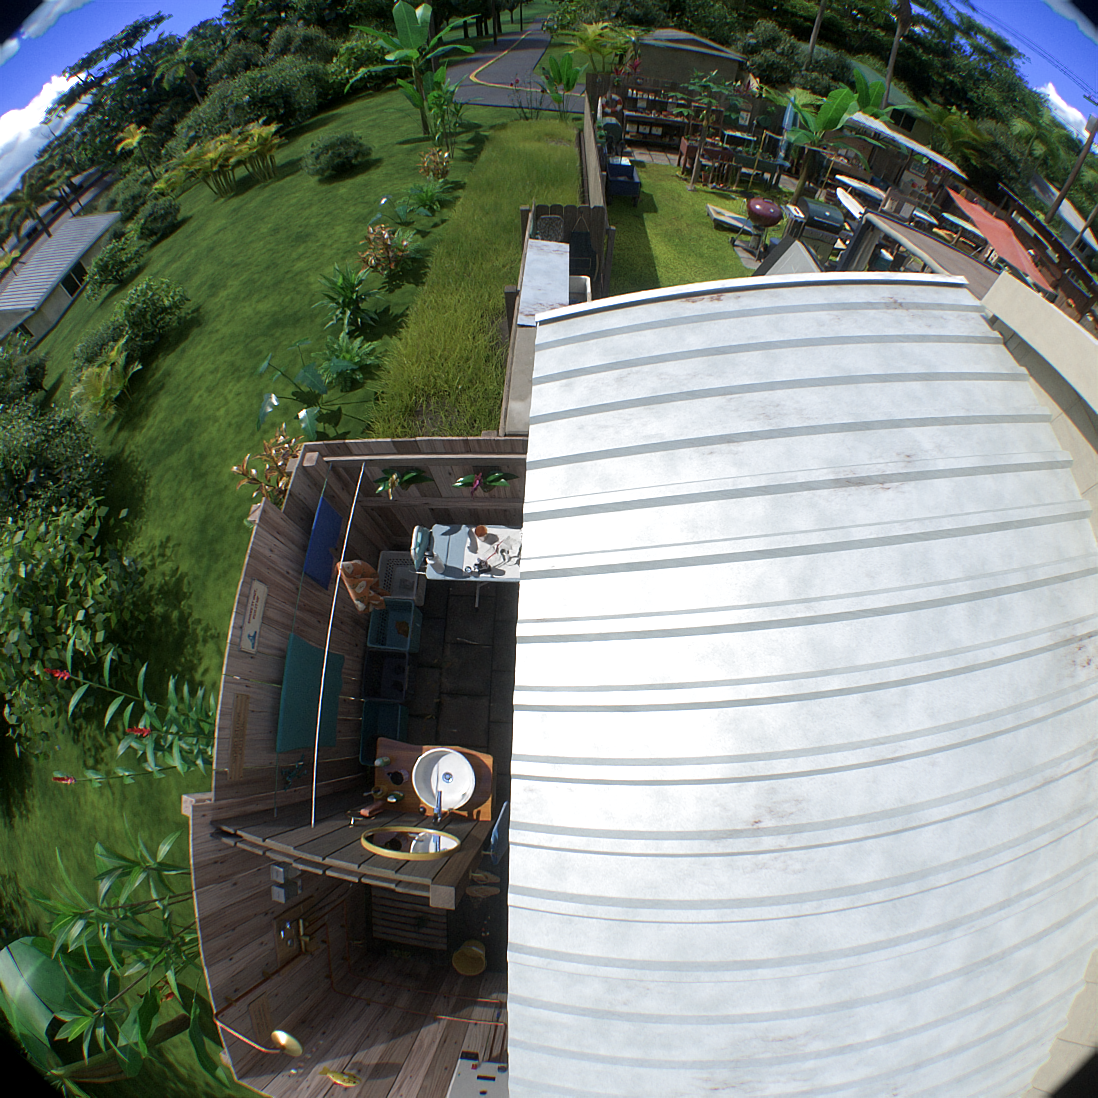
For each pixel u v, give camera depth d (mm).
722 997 701
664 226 5910
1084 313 3289
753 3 16921
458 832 1896
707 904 834
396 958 2286
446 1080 1036
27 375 4880
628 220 5950
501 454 2295
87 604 2416
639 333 1623
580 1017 752
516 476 2474
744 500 1238
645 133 7482
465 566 2705
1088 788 499
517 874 1013
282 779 1847
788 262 3396
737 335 1479
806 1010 594
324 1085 759
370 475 2526
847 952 642
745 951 750
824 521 1135
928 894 634
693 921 814
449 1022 1588
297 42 10630
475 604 3488
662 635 1160
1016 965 349
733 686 1033
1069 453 844
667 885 896
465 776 2262
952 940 527
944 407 1112
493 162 6202
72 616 2273
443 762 2291
